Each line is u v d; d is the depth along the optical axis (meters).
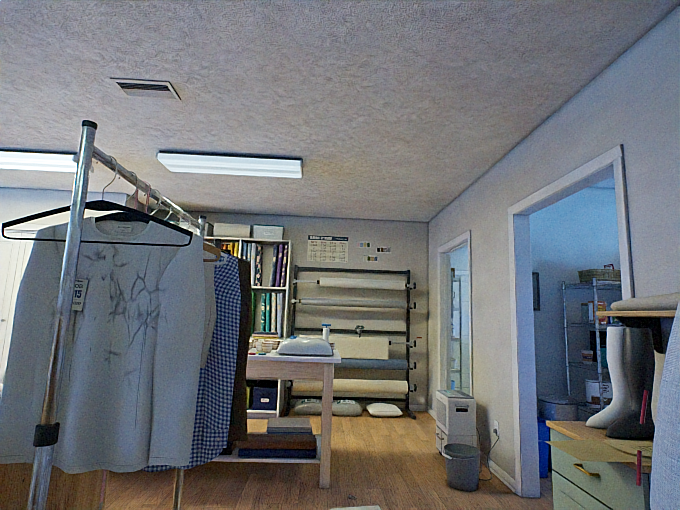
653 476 0.102
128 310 0.953
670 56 1.666
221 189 4.345
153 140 3.139
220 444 1.204
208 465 3.049
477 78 2.179
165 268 0.966
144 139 3.126
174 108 2.625
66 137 3.142
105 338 0.935
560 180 2.386
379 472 3.034
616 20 1.727
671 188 1.634
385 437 3.917
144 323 0.938
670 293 1.479
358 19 1.777
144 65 2.171
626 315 1.548
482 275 3.538
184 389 0.918
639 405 1.457
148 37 1.945
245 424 1.424
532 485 2.708
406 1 1.665
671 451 0.091
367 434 3.994
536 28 1.792
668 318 1.622
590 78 2.142
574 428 1.536
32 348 0.915
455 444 3.023
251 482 2.773
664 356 1.633
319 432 4.003
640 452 0.107
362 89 2.325
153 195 1.130
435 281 5.011
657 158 1.710
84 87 2.412
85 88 2.423
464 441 3.224
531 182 2.757
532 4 1.657
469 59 2.022
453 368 5.400
